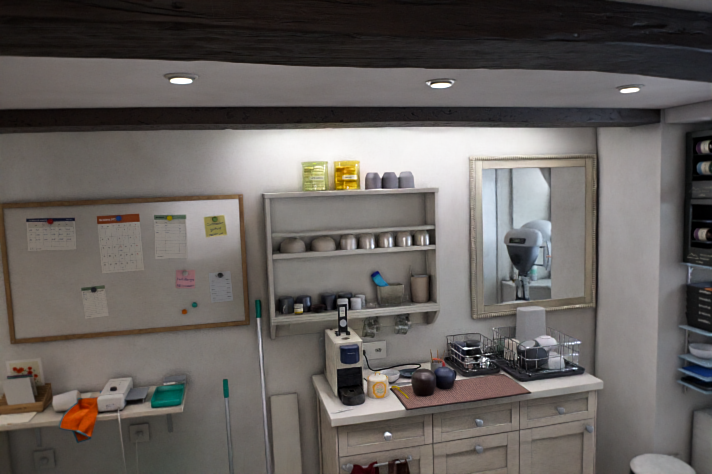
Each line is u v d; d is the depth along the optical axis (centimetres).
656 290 268.5
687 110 245.8
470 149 290.2
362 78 167.2
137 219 253.4
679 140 262.9
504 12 93.5
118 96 180.9
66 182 246.0
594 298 312.5
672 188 264.2
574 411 256.7
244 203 265.4
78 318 250.9
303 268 274.1
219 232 262.6
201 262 261.8
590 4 98.6
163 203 255.5
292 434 276.6
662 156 261.3
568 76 173.1
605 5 99.6
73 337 250.5
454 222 291.5
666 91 207.1
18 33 78.5
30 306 245.6
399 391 252.2
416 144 283.0
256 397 274.6
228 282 265.5
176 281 259.8
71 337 250.3
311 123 222.0
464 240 293.7
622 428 297.7
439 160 286.7
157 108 206.9
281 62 104.2
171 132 254.9
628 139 282.1
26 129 203.8
